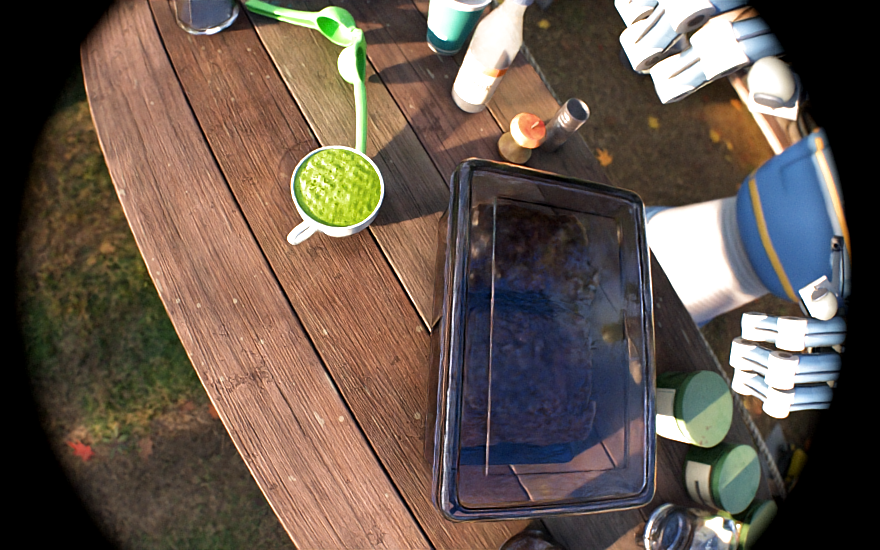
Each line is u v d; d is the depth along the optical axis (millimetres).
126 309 1117
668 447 512
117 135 430
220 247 433
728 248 1060
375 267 471
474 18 495
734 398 619
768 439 1605
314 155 414
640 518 478
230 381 404
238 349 414
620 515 472
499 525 436
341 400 428
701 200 1786
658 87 231
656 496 491
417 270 483
